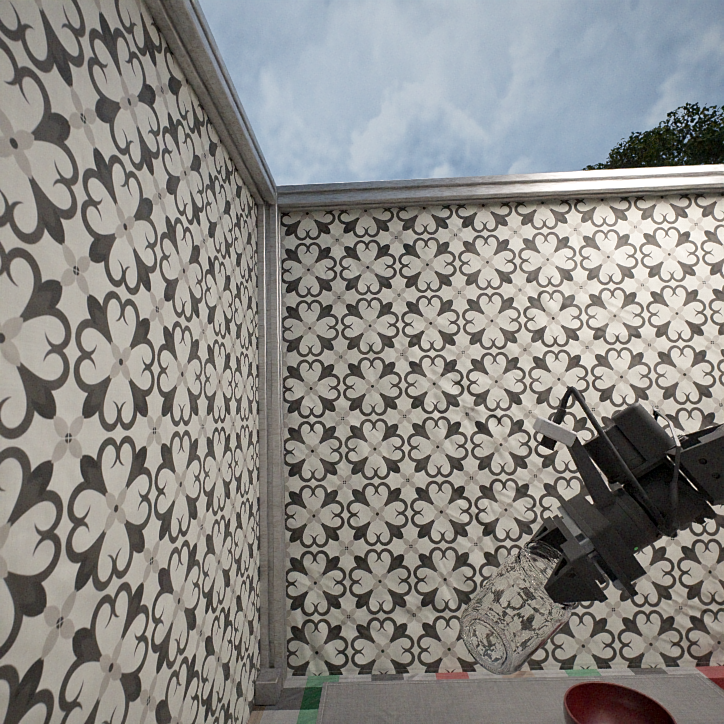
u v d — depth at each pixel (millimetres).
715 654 777
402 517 820
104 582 337
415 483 827
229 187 689
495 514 816
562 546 417
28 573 264
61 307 301
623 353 847
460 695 719
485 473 826
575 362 847
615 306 859
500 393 843
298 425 845
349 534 818
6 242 257
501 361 851
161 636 421
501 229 884
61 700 287
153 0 434
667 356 844
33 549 268
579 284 866
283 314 873
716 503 394
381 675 783
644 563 799
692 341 846
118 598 354
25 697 258
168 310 462
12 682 249
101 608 332
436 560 809
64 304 304
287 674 791
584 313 858
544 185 851
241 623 665
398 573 808
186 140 527
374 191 868
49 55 299
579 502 473
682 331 849
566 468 823
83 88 334
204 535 535
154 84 450
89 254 334
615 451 422
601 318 856
